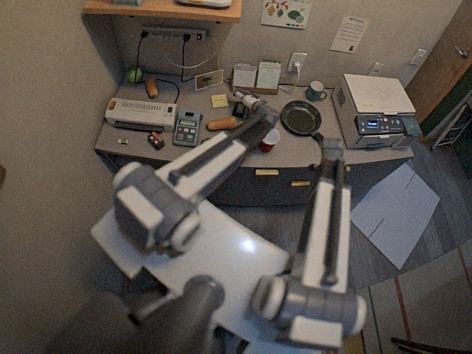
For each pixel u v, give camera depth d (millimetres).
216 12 737
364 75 1324
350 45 1154
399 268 1174
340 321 213
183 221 309
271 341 265
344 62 1235
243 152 583
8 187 294
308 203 497
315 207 433
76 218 565
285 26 1046
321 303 236
